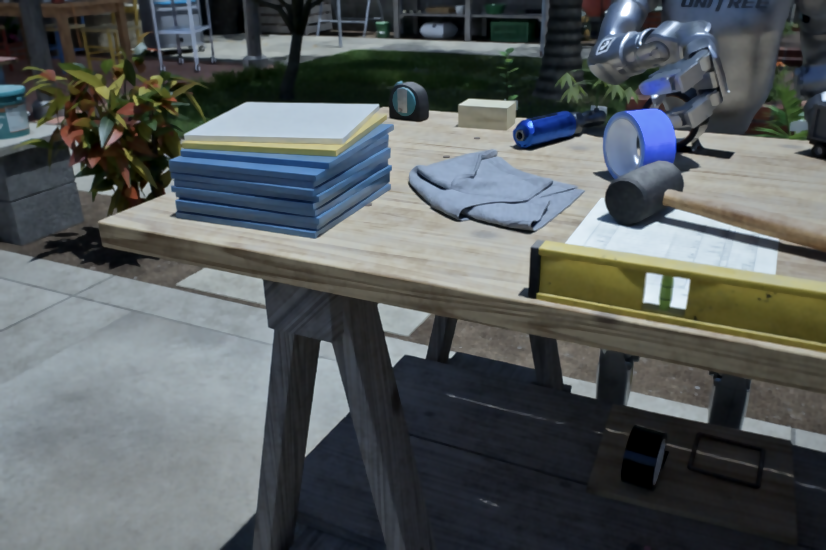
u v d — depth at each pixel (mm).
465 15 9511
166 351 2342
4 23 8797
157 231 872
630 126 1022
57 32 7562
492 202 900
